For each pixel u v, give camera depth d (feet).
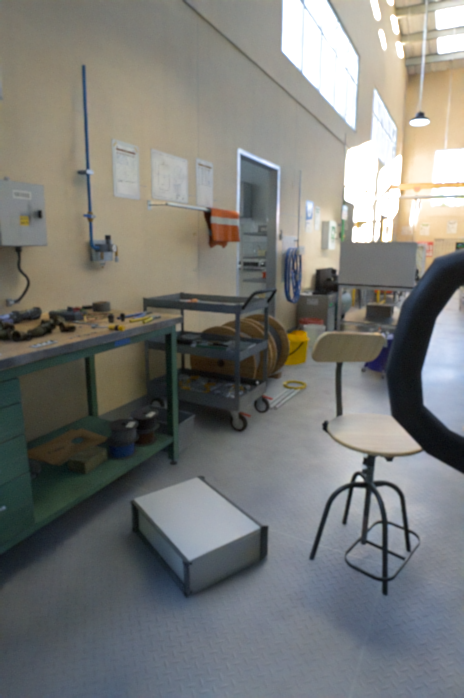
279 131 16.358
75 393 8.699
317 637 4.438
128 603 4.861
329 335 5.423
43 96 7.288
